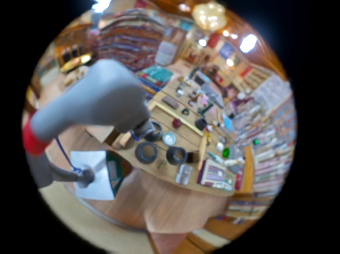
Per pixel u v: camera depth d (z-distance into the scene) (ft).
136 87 0.212
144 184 3.238
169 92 2.714
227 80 15.907
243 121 6.478
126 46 2.227
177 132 1.949
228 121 3.613
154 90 3.487
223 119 3.331
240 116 6.549
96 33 1.828
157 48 3.202
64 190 0.984
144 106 0.424
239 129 6.351
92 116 0.174
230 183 1.663
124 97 0.206
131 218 2.015
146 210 2.515
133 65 3.049
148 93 3.627
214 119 3.046
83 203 1.343
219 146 2.094
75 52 2.135
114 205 2.163
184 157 1.595
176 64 13.141
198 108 2.850
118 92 0.178
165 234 1.673
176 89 2.873
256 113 5.240
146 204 2.708
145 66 3.682
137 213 2.289
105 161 1.294
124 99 0.212
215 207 3.232
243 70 10.115
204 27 2.647
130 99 0.231
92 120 0.185
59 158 1.837
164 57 8.731
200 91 2.194
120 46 2.231
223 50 9.925
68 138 2.604
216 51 11.420
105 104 0.175
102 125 0.238
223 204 3.444
